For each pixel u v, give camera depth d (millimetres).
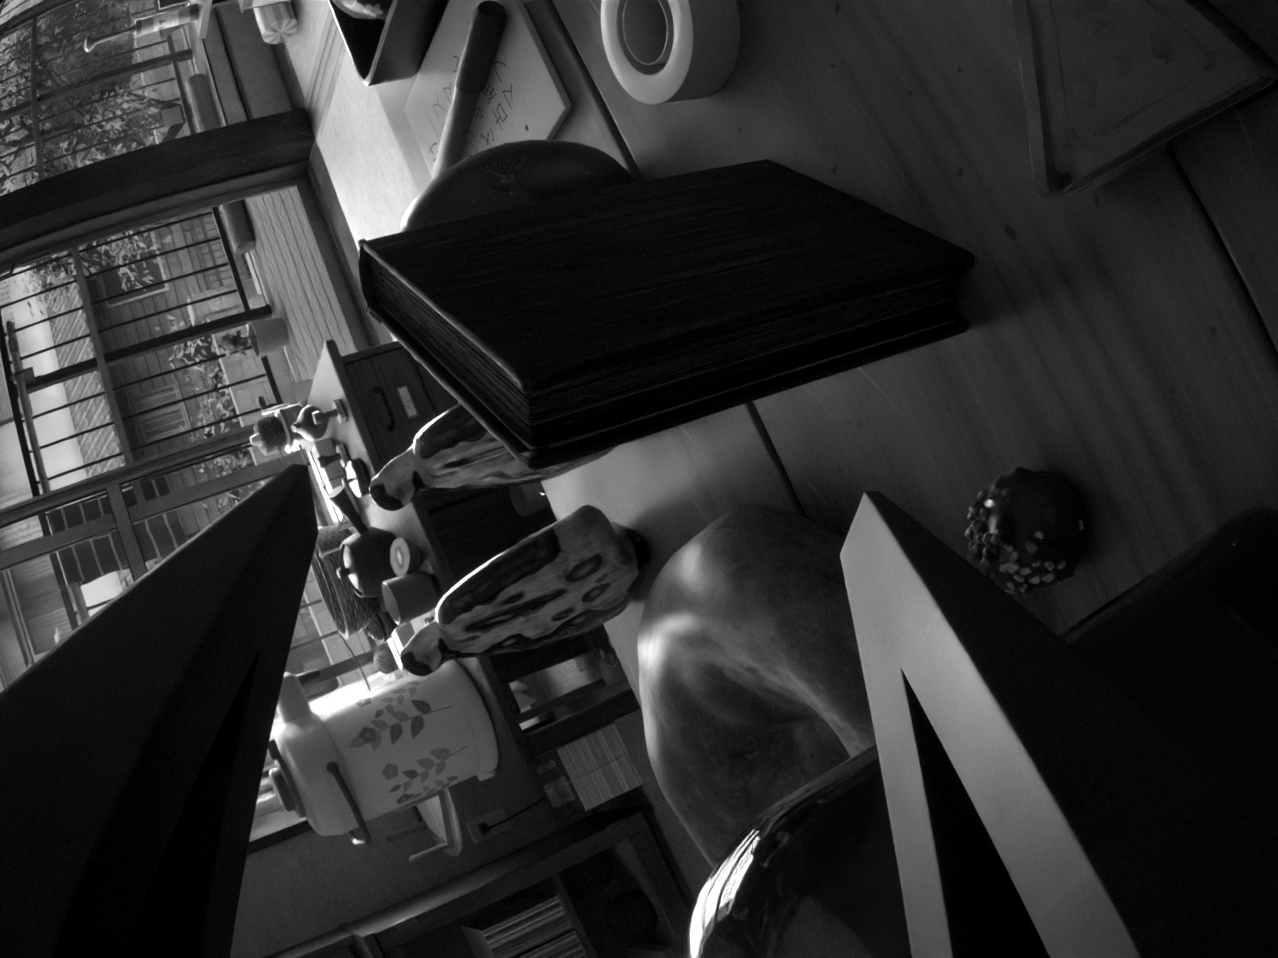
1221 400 236
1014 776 76
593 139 434
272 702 98
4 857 55
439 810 2229
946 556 97
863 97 305
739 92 350
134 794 65
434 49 524
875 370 340
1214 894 61
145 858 67
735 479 426
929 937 91
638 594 525
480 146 513
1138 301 249
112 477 2604
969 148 279
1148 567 270
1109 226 249
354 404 2154
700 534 402
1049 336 277
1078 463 282
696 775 446
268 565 93
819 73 316
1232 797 70
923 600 93
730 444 421
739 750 425
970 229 288
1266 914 59
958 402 314
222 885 85
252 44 3121
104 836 60
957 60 270
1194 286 233
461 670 1628
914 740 95
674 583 399
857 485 365
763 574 352
